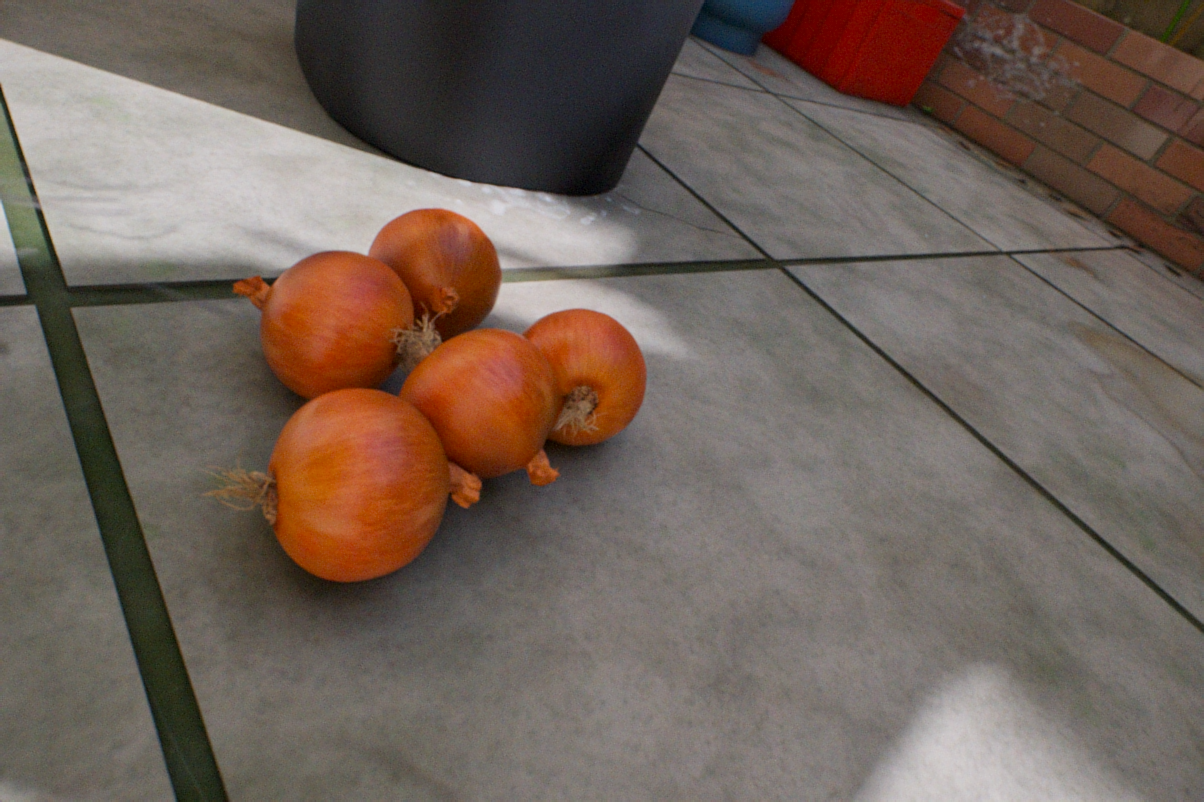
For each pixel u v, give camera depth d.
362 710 0.260
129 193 0.431
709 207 0.782
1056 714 0.388
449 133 0.571
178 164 0.472
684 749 0.294
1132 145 1.572
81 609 0.251
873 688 0.354
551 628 0.313
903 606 0.408
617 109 0.613
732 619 0.354
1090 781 0.361
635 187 0.737
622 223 0.658
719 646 0.339
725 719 0.311
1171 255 1.552
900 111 1.767
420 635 0.289
